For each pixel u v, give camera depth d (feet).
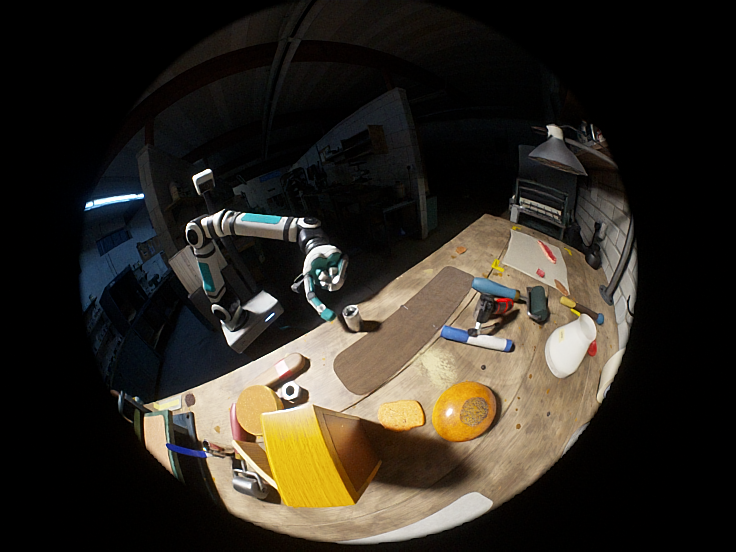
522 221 1.931
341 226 9.801
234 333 1.778
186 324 5.640
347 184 10.455
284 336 3.151
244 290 2.337
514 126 5.251
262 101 4.355
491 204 10.199
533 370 0.363
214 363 3.558
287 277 7.273
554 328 0.436
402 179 6.414
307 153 13.270
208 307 1.794
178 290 3.492
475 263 1.169
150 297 3.982
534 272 0.838
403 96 3.702
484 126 7.760
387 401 0.561
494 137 7.723
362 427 0.450
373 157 7.030
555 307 0.523
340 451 0.190
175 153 3.394
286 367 0.738
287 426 0.208
